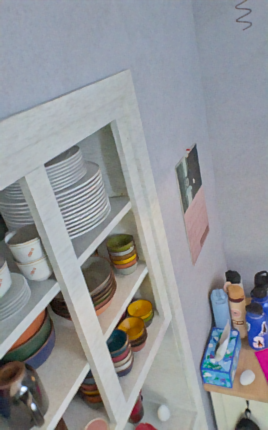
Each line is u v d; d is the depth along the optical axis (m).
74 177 0.871
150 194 1.079
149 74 1.122
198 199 1.552
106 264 1.007
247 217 1.857
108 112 0.892
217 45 1.533
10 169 0.608
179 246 1.355
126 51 0.988
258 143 1.660
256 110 1.597
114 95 0.892
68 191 0.825
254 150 1.682
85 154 1.057
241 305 1.658
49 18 0.707
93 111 0.808
